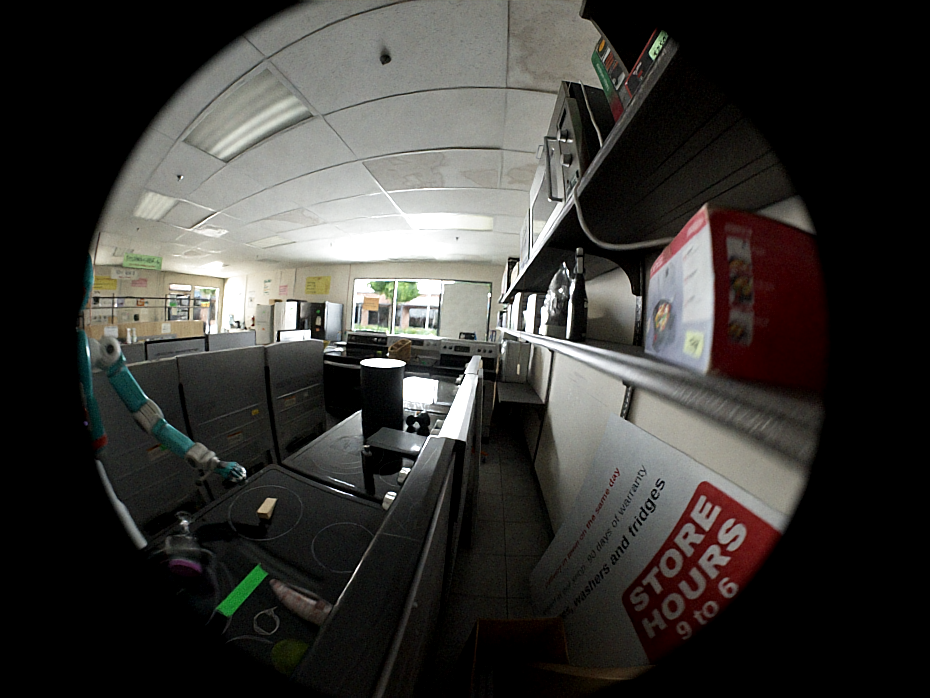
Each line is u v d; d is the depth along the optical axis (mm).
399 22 372
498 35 450
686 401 146
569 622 444
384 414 1090
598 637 286
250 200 1842
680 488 383
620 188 363
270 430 1578
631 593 322
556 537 905
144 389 543
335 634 86
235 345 2132
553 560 816
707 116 96
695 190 256
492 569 1025
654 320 337
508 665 335
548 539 1245
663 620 165
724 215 114
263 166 1324
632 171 296
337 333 5562
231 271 5460
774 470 136
